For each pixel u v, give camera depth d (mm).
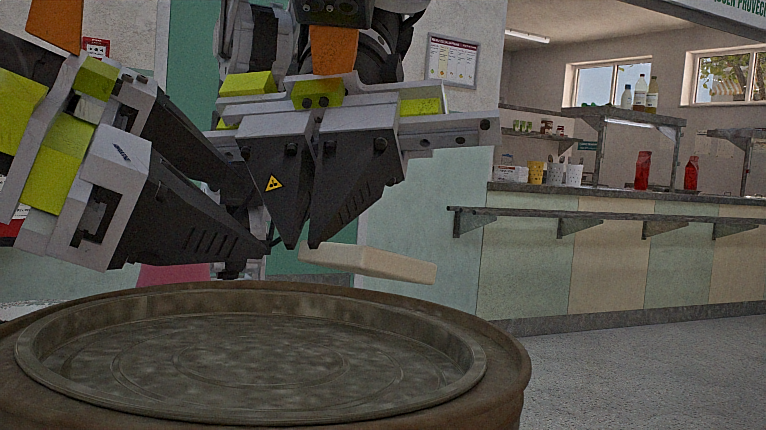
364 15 366
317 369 190
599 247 4102
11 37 279
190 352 197
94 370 179
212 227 268
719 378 3367
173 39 2668
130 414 135
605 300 4183
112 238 239
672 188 4739
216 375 179
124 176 232
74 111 277
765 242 5060
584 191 3957
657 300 4454
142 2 2593
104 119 304
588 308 4109
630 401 2909
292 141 380
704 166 8346
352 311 251
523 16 8696
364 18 369
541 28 9332
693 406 2910
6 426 136
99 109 279
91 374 175
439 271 3485
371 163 364
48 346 191
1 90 227
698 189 8406
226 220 279
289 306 256
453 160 3454
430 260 3447
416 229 3380
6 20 2366
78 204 213
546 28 9306
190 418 133
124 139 257
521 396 180
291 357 199
